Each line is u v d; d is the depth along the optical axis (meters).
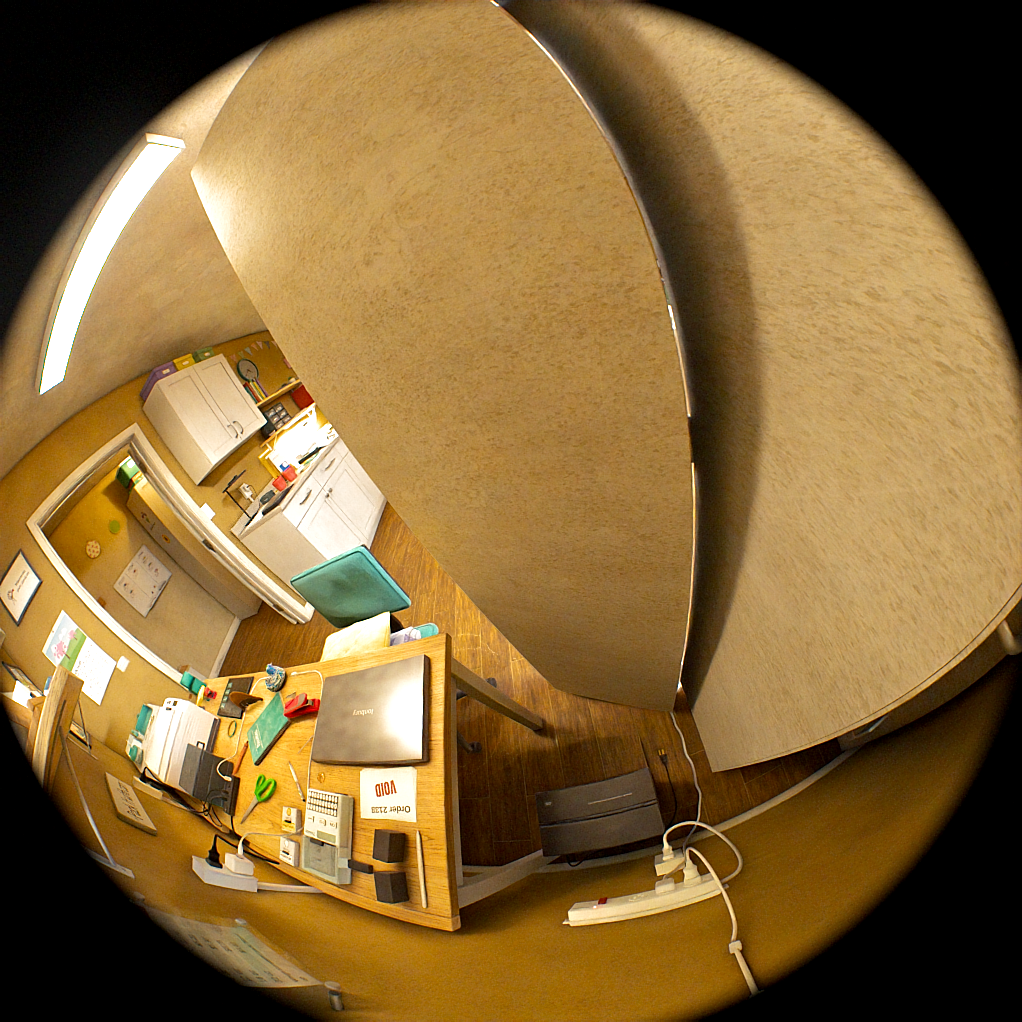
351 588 0.977
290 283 0.243
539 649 0.780
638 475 0.283
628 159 0.138
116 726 0.455
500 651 1.416
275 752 0.549
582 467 0.304
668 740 0.840
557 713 1.092
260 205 0.159
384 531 2.767
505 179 0.132
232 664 2.270
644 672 0.650
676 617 0.431
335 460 2.465
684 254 0.176
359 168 0.133
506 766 0.994
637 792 0.542
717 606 0.432
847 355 0.087
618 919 0.192
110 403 0.813
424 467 0.403
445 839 0.331
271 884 0.194
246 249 0.209
